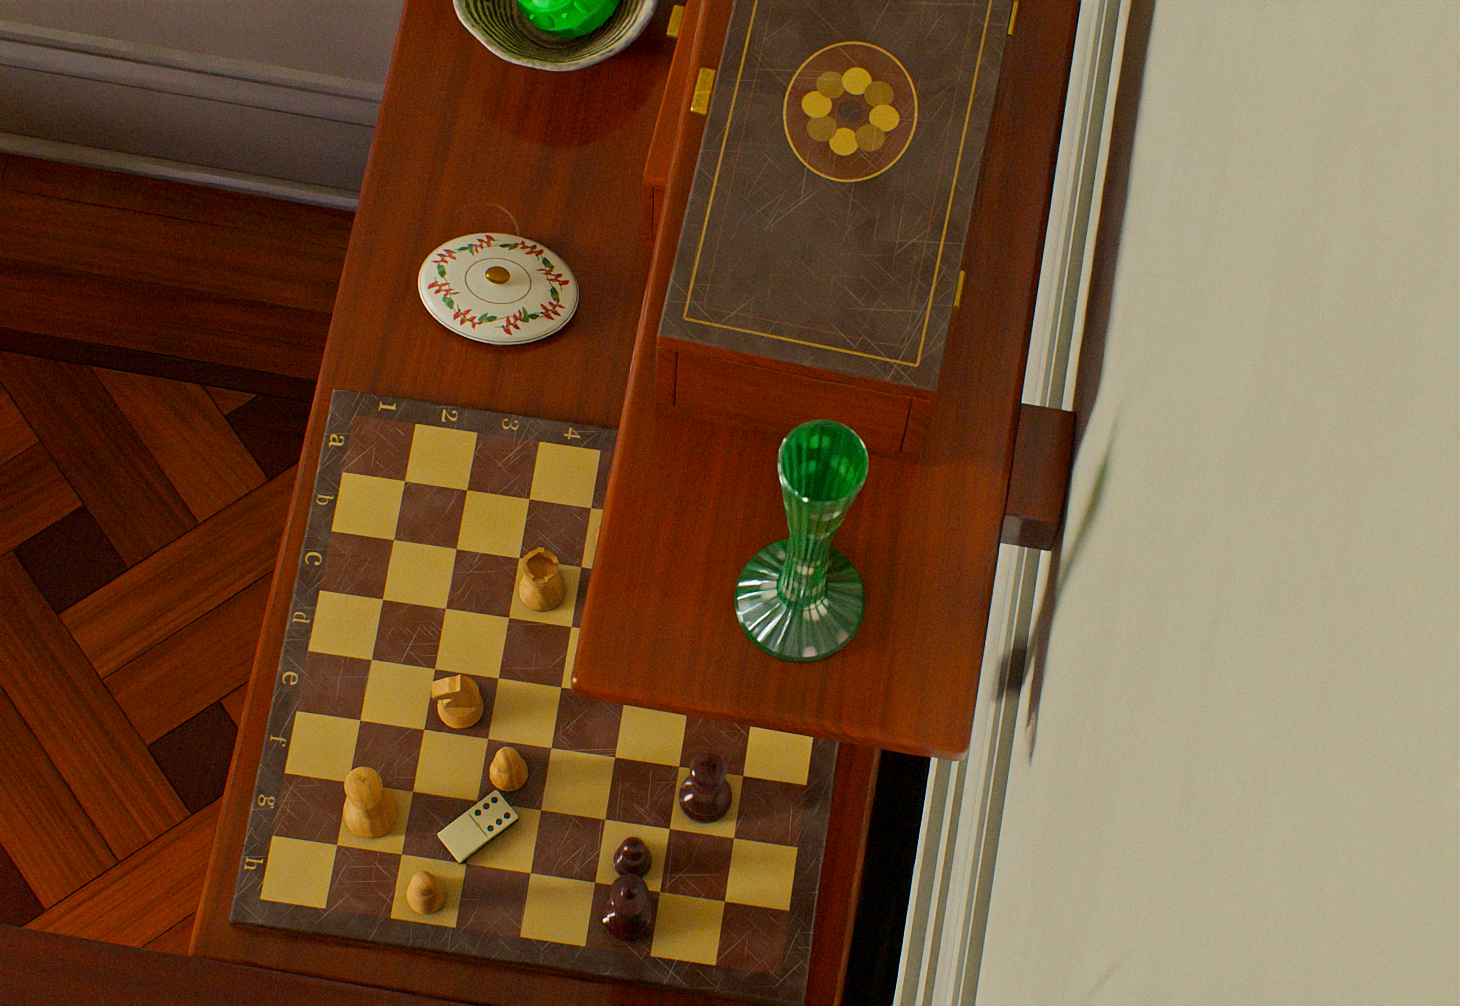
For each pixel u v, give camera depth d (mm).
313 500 2253
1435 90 746
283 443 3153
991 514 1616
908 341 1540
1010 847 1627
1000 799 1721
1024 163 1680
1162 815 1027
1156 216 1410
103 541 3114
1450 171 709
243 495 3134
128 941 2989
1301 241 930
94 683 3068
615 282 2332
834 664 1588
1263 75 1096
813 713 1579
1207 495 1052
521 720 2207
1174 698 1048
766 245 1553
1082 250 1826
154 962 1961
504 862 2175
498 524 2252
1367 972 649
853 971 2959
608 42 2339
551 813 2187
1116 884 1124
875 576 1603
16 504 3122
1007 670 1750
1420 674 647
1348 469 778
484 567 2242
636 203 2353
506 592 2237
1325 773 738
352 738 2199
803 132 1573
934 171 1569
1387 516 714
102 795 3033
